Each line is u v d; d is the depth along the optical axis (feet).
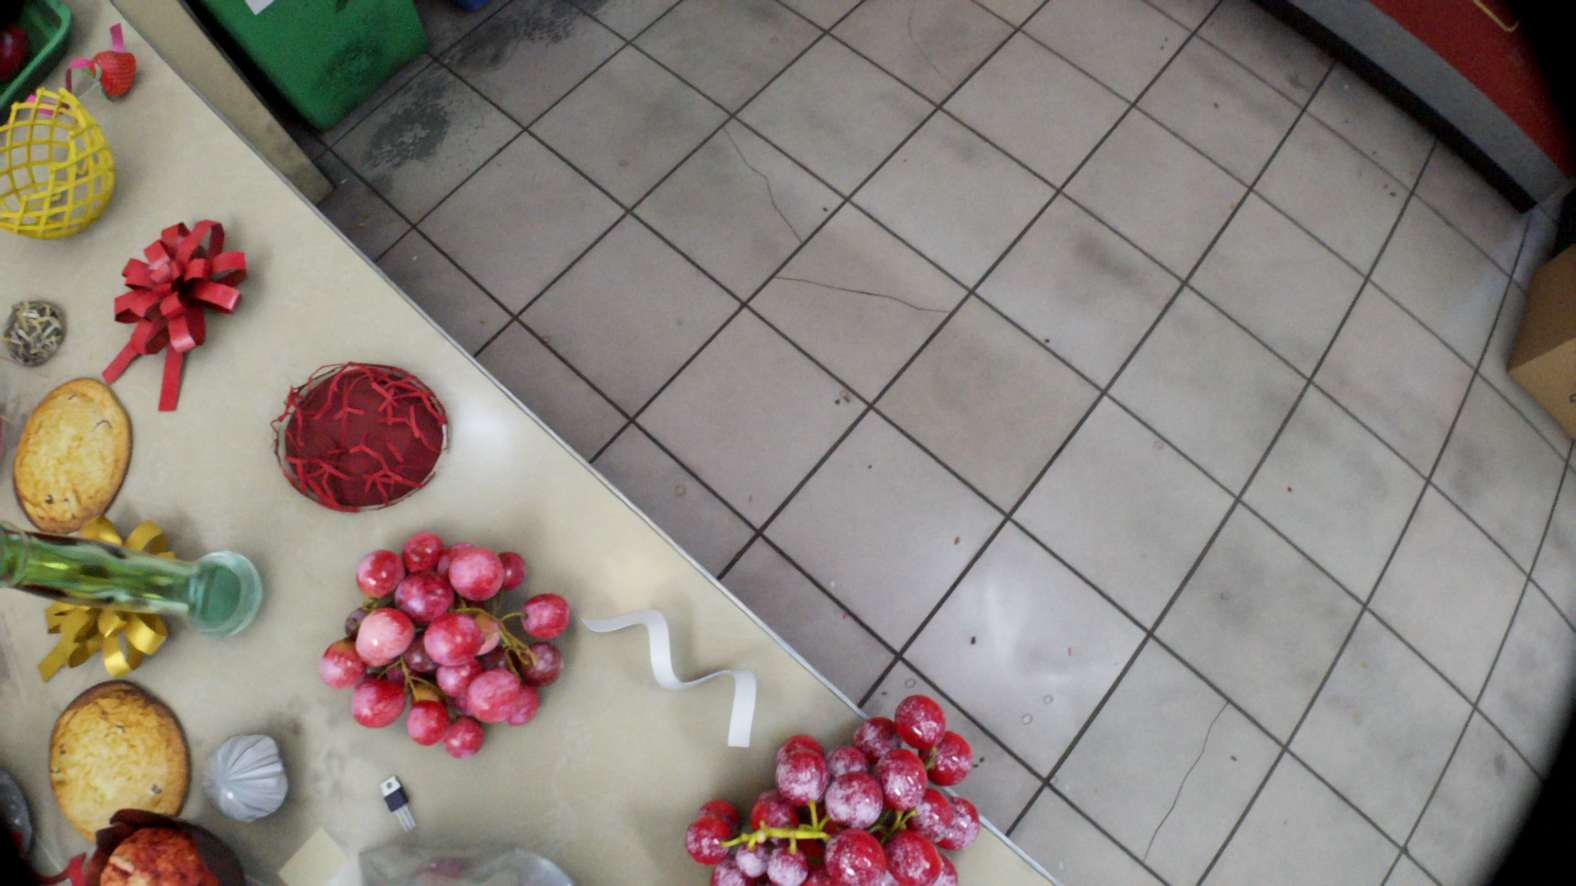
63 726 1.210
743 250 4.588
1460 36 4.191
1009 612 3.947
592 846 1.214
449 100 4.932
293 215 1.575
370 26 4.547
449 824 1.220
